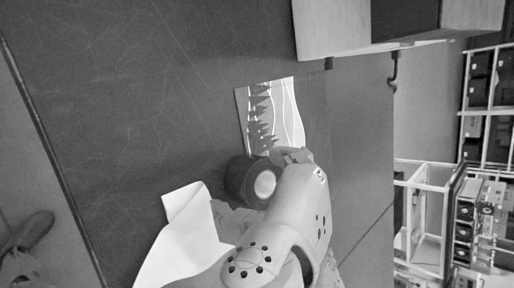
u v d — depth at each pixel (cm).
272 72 43.4
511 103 683.2
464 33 44.4
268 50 42.2
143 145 29.7
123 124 28.0
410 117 359.6
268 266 14.1
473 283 230.9
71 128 24.8
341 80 59.7
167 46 30.4
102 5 25.5
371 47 38.4
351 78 63.0
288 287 13.3
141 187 30.1
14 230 82.5
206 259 36.5
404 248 408.6
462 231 202.7
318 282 33.9
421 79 376.6
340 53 41.3
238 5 37.0
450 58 490.5
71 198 25.4
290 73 46.7
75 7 24.1
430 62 399.5
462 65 579.8
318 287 32.3
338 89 59.2
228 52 36.7
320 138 55.6
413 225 237.2
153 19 29.0
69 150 24.9
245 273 13.7
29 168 83.2
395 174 264.7
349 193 68.9
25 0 21.8
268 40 42.0
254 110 41.1
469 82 577.1
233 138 39.0
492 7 48.8
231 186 37.1
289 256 15.3
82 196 26.0
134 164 29.2
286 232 16.7
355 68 63.9
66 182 25.1
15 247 78.9
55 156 24.2
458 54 536.3
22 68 22.1
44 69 23.0
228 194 38.7
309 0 41.0
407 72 330.6
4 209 80.4
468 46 592.7
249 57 39.5
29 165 83.2
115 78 27.0
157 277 30.4
